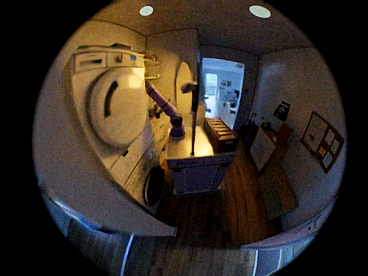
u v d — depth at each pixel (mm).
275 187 969
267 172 1271
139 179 749
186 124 2262
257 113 2291
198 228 954
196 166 901
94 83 243
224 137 805
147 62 1239
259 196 1252
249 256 430
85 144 317
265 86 1734
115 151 473
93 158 386
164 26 838
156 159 1104
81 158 81
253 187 1427
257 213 1004
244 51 1675
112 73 300
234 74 6315
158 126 1504
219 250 643
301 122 788
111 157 439
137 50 1098
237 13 318
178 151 868
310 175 506
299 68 497
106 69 277
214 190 1315
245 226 879
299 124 838
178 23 787
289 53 535
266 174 1287
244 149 2352
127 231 152
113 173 452
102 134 338
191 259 556
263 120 1996
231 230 876
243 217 1010
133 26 582
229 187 1492
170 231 648
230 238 773
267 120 1819
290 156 1030
